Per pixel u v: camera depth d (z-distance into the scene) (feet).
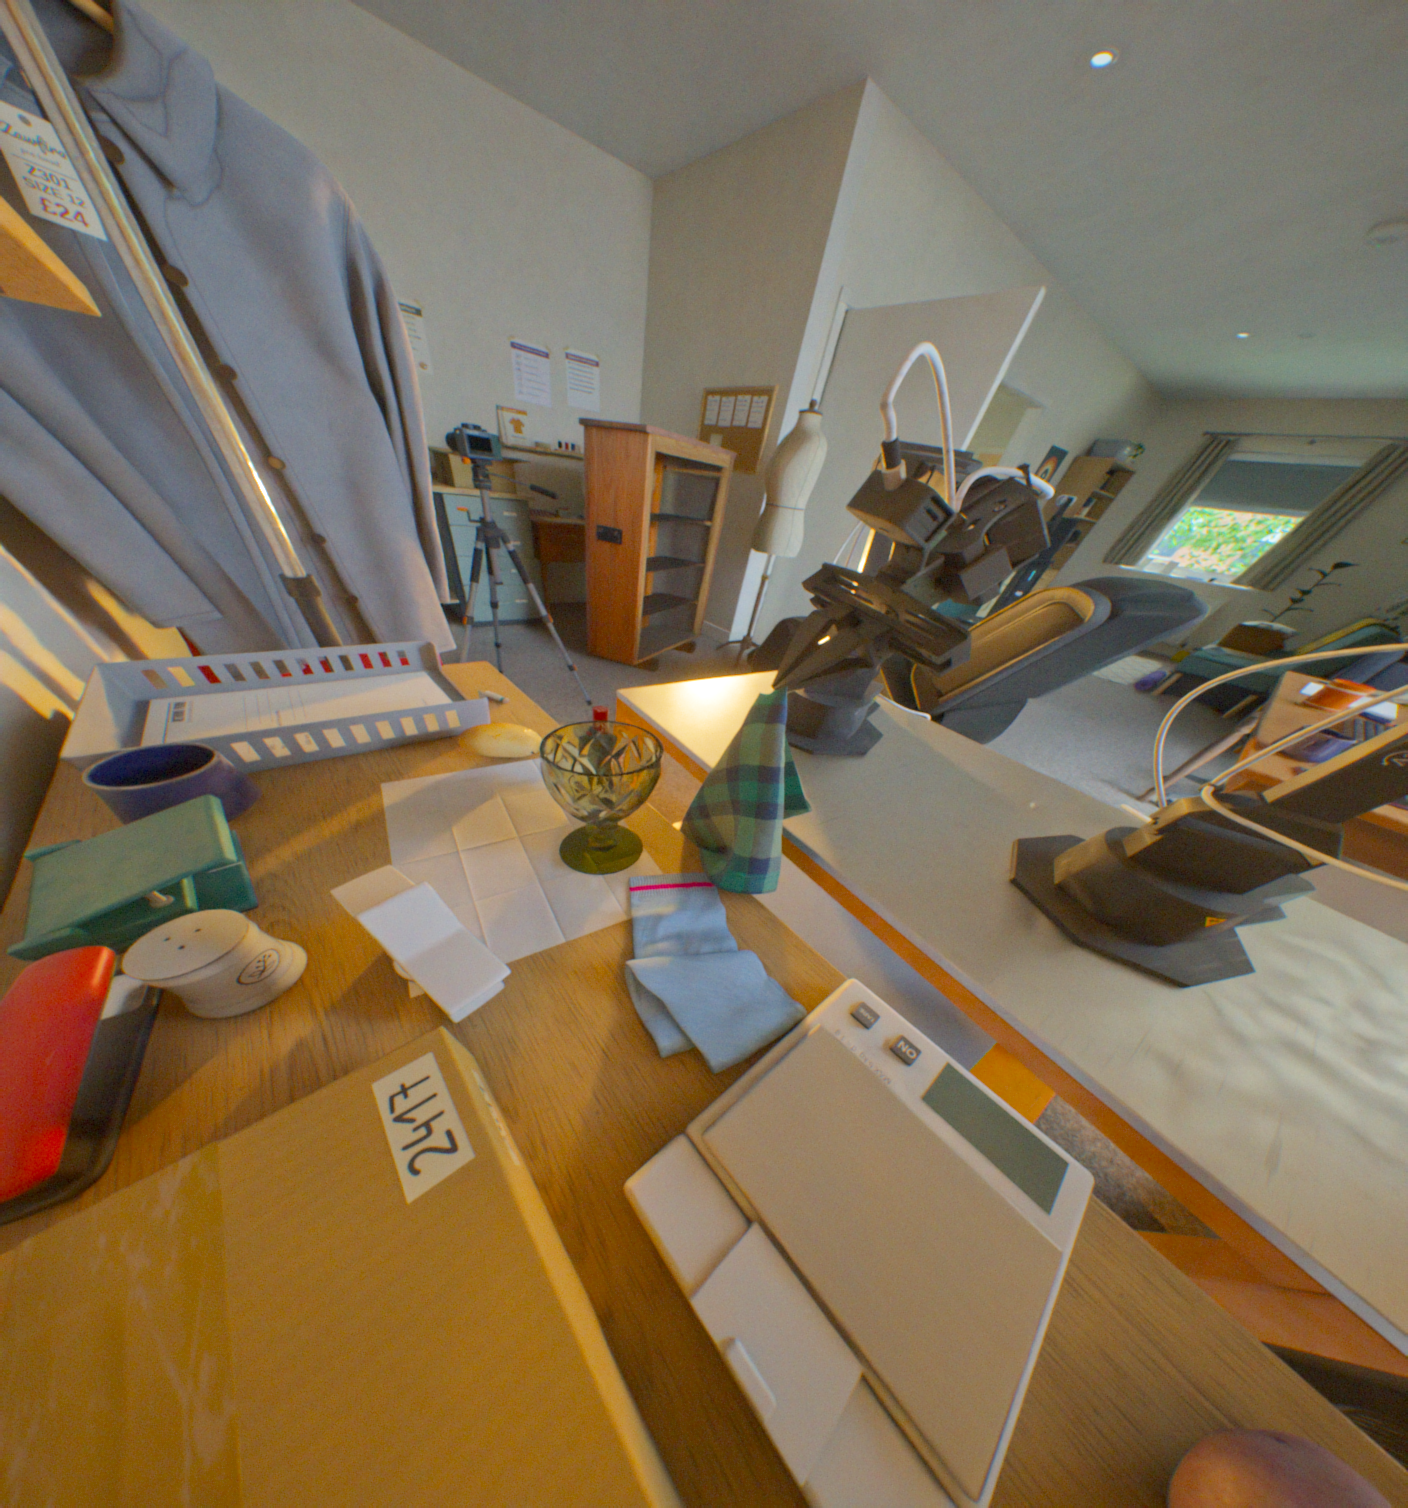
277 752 1.619
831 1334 0.622
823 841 1.601
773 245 6.417
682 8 4.611
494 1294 0.503
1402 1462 1.660
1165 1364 0.688
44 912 0.926
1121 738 8.609
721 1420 0.597
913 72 4.906
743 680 2.839
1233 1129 0.965
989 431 17.488
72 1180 0.682
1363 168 5.217
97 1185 0.700
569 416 8.962
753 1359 0.596
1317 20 3.896
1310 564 13.227
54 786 1.379
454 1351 0.468
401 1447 0.420
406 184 6.112
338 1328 0.471
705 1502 0.547
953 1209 0.744
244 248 1.668
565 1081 0.899
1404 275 6.885
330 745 1.628
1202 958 1.334
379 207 6.117
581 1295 0.623
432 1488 0.406
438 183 6.249
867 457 7.274
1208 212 6.238
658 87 5.595
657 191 7.398
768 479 7.108
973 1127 0.865
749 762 1.278
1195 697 11.003
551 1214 0.739
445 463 7.149
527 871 1.339
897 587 0.984
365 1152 0.589
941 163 6.037
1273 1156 0.931
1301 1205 0.865
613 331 8.433
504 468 7.496
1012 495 0.999
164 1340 0.451
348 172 5.812
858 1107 0.852
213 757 1.341
